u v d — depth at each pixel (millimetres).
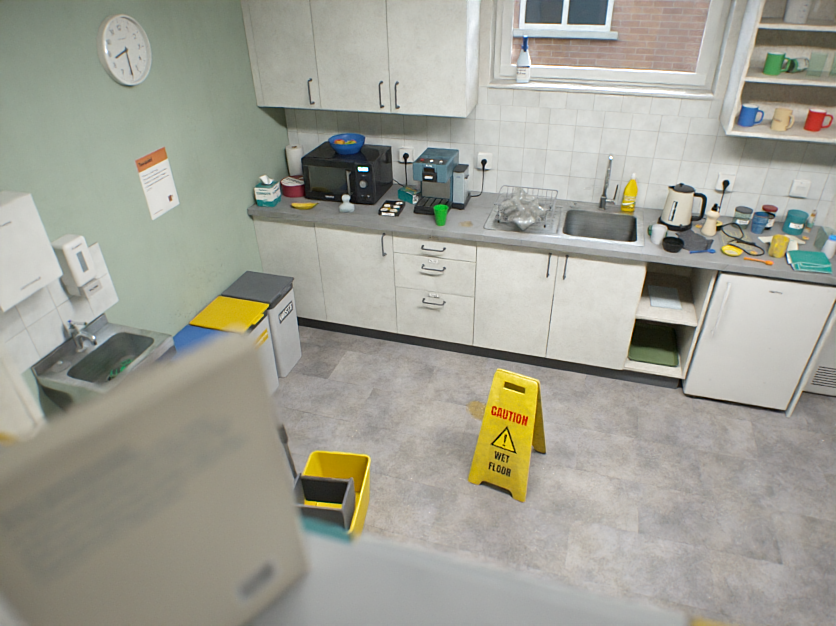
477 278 3291
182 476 352
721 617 2226
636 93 3013
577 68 3163
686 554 2464
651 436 3055
